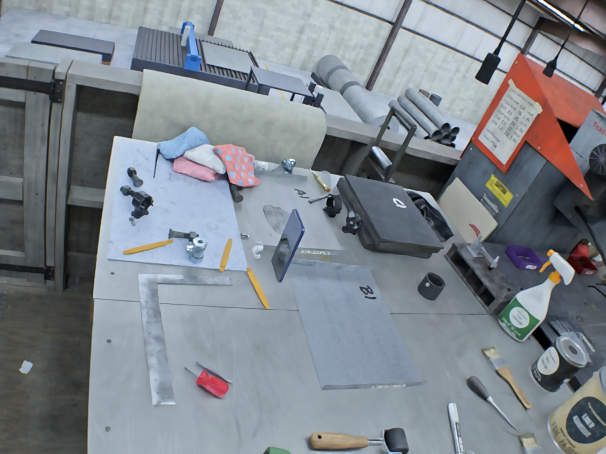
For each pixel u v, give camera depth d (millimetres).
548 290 1125
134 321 805
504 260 1689
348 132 1811
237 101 1601
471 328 1174
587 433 858
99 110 1579
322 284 1094
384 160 1736
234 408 742
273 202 1306
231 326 887
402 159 2135
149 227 1021
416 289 1224
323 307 1030
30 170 1532
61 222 1702
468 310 1236
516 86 1706
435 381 967
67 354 1708
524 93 1666
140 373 726
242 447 689
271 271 1064
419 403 899
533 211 1726
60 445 1407
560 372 1027
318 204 1393
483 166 1858
